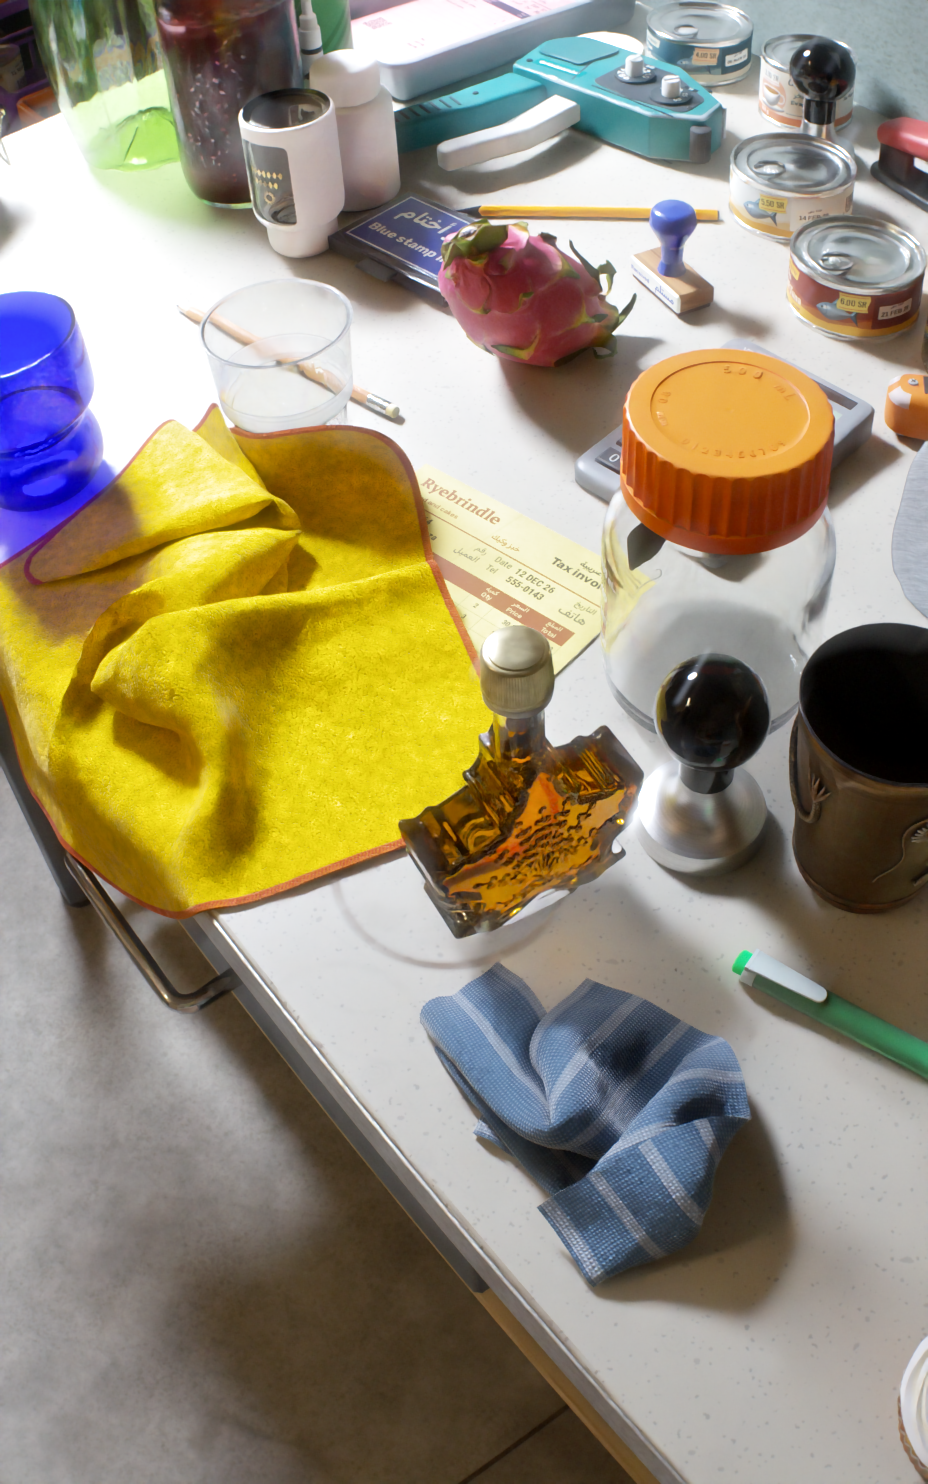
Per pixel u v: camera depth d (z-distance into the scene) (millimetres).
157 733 686
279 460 776
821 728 596
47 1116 1489
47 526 788
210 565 706
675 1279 510
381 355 867
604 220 953
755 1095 556
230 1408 1281
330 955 608
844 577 730
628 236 939
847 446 777
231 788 640
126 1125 1480
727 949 599
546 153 1017
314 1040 584
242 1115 1484
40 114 1926
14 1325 1338
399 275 901
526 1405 1273
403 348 870
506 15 1169
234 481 767
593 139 1028
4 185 1046
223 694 663
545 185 987
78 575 759
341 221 970
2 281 955
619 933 607
